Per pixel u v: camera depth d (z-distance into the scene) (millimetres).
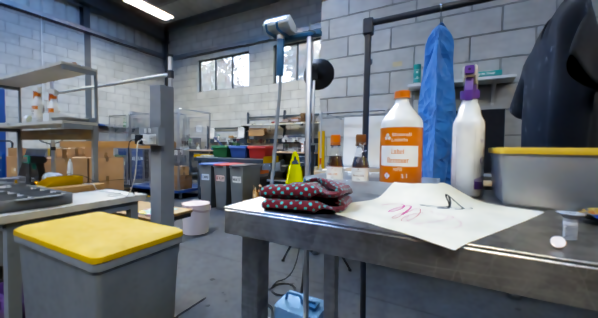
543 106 848
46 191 1292
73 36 7127
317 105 6868
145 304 842
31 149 1987
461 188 583
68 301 798
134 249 786
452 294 1957
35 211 1061
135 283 809
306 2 6952
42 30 6587
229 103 8220
